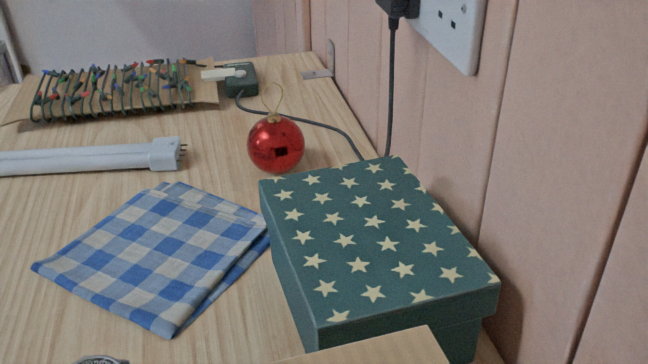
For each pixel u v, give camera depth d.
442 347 0.398
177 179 0.625
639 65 0.259
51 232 0.556
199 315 0.464
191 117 0.741
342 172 0.479
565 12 0.304
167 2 1.612
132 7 1.599
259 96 0.786
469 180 0.446
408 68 0.542
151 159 0.626
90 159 0.630
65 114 0.720
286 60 0.886
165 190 0.605
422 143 0.532
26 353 0.437
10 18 1.546
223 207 0.578
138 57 1.678
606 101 0.283
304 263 0.390
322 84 0.812
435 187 0.517
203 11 1.647
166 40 1.669
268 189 0.462
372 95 0.665
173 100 0.742
